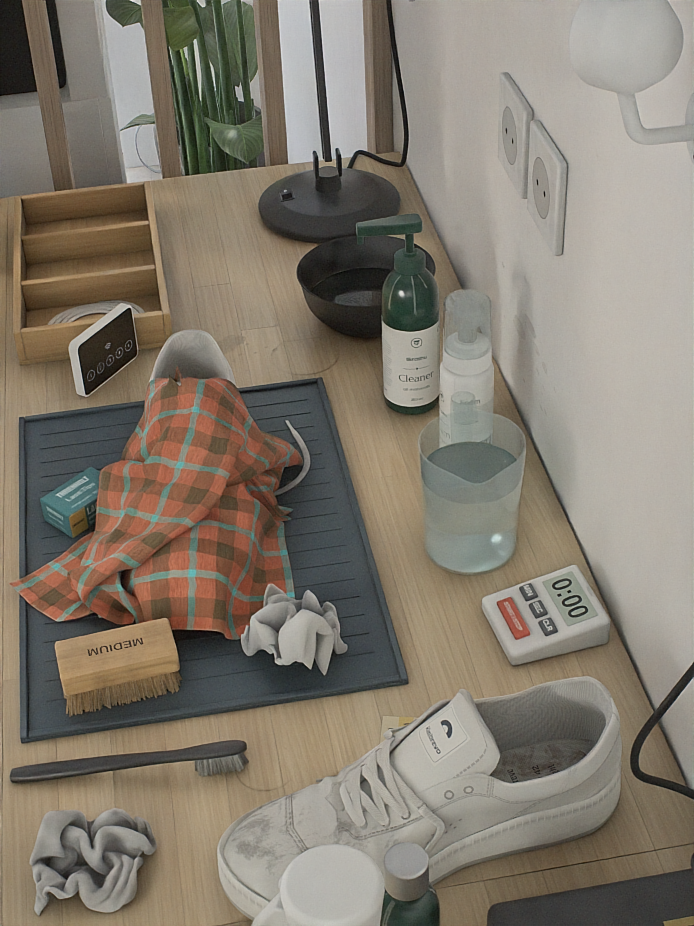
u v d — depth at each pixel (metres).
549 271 1.269
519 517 1.314
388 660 1.179
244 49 2.710
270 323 1.576
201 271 1.666
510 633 1.180
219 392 1.299
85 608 1.228
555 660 1.176
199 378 1.417
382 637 1.199
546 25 1.174
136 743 1.124
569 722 1.056
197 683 1.167
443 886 1.013
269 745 1.118
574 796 1.007
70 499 1.311
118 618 1.217
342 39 2.255
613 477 1.166
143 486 1.258
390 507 1.331
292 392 1.470
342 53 2.274
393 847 0.870
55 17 1.960
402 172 1.834
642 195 1.006
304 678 1.167
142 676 1.140
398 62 1.740
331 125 2.512
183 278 1.655
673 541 1.042
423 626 1.211
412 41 1.720
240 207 1.779
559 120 1.176
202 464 1.247
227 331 1.567
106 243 1.682
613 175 1.062
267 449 1.300
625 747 1.103
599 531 1.226
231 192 1.810
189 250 1.704
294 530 1.307
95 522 1.322
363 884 0.772
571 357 1.238
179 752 1.089
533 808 1.003
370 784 0.983
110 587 1.200
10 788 1.094
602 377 1.158
